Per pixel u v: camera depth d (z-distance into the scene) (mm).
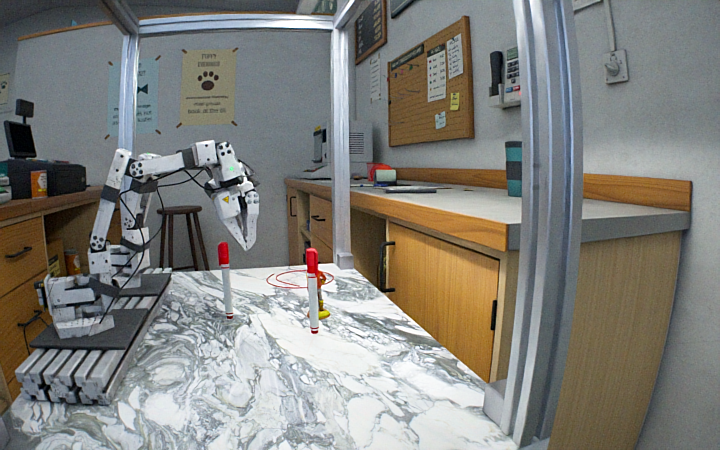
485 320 666
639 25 807
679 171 768
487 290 659
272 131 3097
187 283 936
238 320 710
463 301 735
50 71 2474
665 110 785
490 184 1548
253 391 470
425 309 893
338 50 1041
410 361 556
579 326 678
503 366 634
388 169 1790
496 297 635
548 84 299
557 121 305
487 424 393
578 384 704
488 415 406
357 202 1295
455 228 722
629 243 695
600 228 643
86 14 5364
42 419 333
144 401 418
